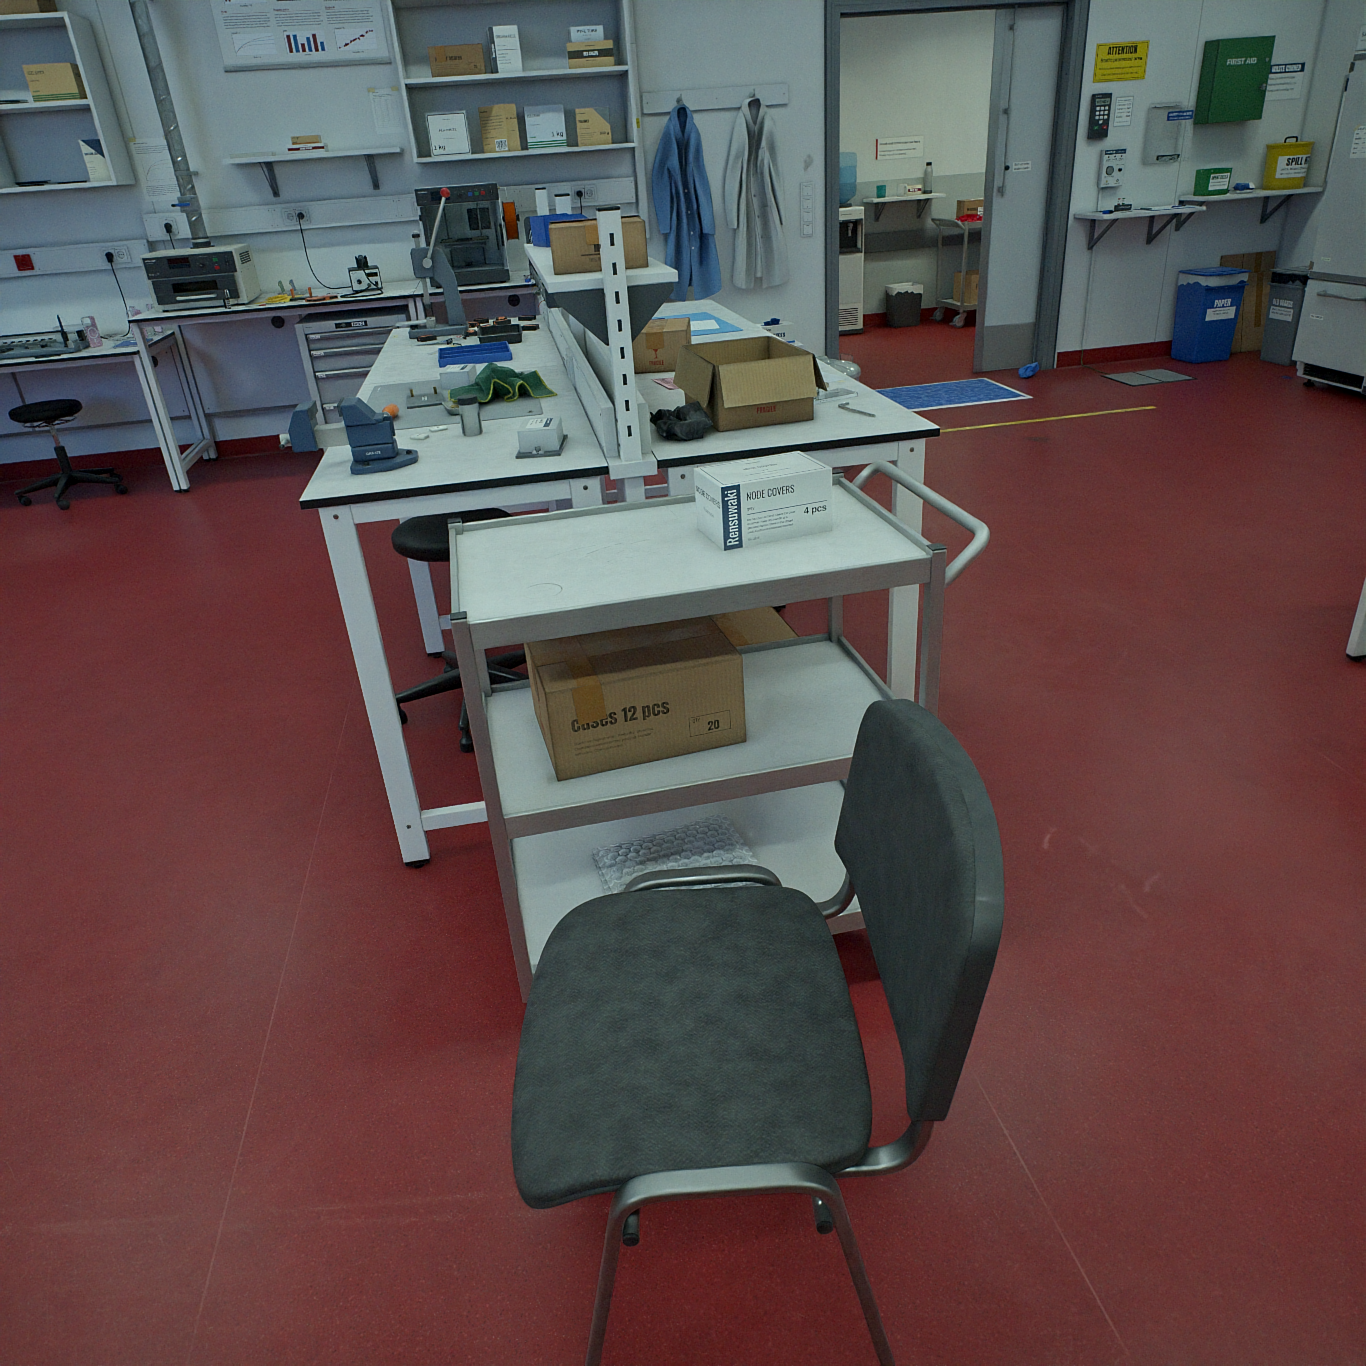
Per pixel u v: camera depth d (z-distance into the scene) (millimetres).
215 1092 1817
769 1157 1077
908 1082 1051
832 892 1927
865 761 1333
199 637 3680
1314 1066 1710
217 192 5518
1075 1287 1411
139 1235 1577
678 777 1699
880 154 8301
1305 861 2178
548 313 3645
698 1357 1362
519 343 3496
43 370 5684
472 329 3760
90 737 3050
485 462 2100
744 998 1300
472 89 5496
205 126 5376
